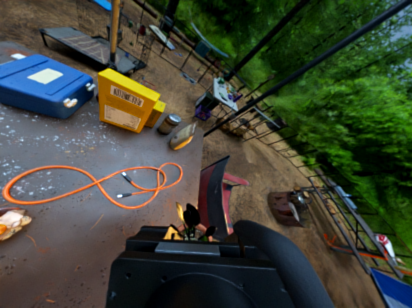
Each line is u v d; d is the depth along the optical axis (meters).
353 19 8.038
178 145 0.498
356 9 7.196
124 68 1.868
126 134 0.445
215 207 0.636
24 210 0.231
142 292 0.061
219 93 2.132
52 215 0.249
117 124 0.433
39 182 0.264
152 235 0.092
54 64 0.346
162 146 0.508
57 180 0.281
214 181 0.757
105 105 0.352
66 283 0.217
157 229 0.099
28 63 0.304
